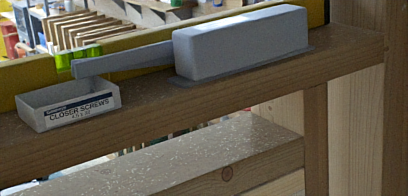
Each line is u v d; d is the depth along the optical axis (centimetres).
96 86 67.4
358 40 79.5
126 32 439.5
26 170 58.0
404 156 92.1
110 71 67.8
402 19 83.2
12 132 59.3
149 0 397.0
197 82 68.0
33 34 579.0
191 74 67.5
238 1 330.0
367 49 80.8
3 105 64.4
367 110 89.0
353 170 95.4
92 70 65.5
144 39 72.0
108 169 74.1
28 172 58.2
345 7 87.1
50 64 66.1
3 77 63.6
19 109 62.0
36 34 590.6
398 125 89.2
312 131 79.1
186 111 66.8
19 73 64.5
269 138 78.6
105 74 70.3
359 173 94.4
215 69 68.5
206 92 67.6
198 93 67.0
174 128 66.5
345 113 93.4
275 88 73.3
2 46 726.7
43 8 545.7
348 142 94.6
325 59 76.8
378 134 88.4
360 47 79.9
